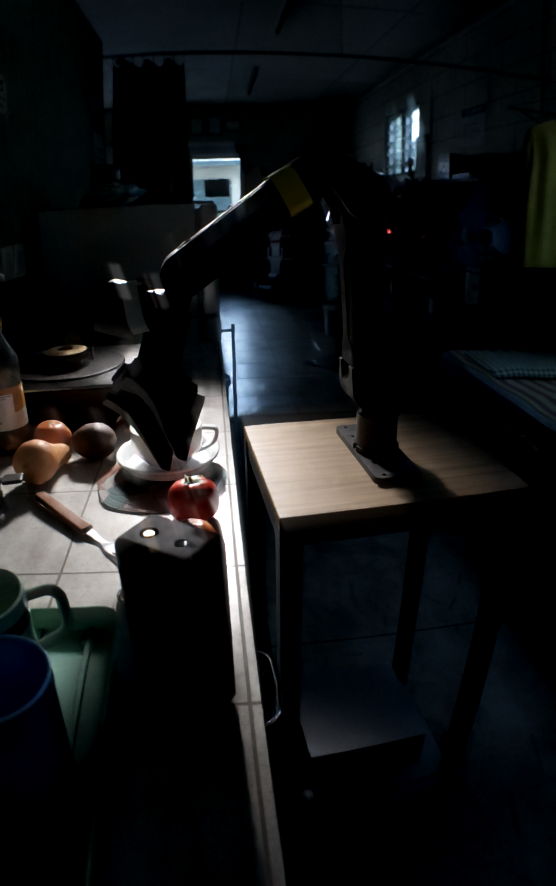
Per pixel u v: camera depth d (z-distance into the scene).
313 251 8.265
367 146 6.568
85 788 0.348
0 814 0.319
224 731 0.412
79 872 0.287
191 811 0.344
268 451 0.875
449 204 3.997
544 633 1.576
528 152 2.273
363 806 0.979
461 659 1.503
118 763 0.379
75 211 1.523
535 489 2.441
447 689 1.401
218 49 4.587
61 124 1.832
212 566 0.374
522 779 1.116
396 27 3.901
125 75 2.509
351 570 1.923
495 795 1.085
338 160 0.655
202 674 0.388
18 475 0.739
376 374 0.781
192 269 0.676
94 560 0.629
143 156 2.824
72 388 0.959
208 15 3.656
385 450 0.834
